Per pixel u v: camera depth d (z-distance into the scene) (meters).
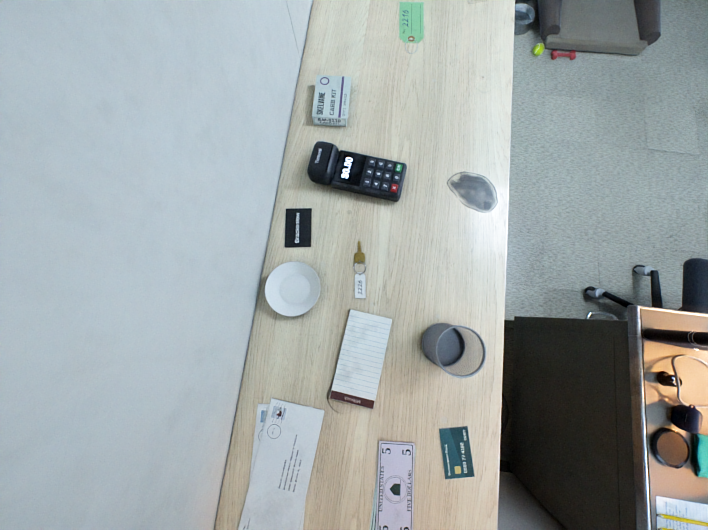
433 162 0.584
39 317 0.177
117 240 0.226
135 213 0.240
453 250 0.551
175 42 0.261
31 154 0.163
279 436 0.492
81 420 0.214
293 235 0.556
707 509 0.628
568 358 0.938
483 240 0.554
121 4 0.205
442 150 0.589
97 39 0.192
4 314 0.160
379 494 0.475
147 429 0.287
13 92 0.152
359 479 0.482
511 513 0.946
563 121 1.622
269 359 0.517
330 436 0.494
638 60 1.691
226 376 0.452
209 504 0.447
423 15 0.649
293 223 0.560
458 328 0.525
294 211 0.565
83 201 0.196
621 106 1.637
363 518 0.471
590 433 0.819
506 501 1.008
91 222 0.203
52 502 0.200
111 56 0.203
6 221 0.156
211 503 0.454
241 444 0.492
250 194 0.458
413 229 0.559
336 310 0.532
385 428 0.496
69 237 0.189
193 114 0.298
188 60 0.280
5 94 0.149
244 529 0.467
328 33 0.642
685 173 1.561
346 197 0.572
